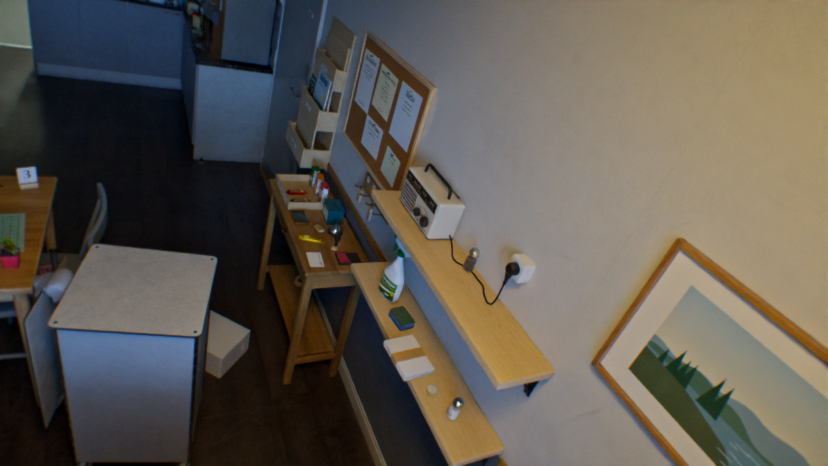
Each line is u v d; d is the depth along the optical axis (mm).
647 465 1091
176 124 4627
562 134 1305
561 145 1309
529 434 1427
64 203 3252
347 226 2547
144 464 2043
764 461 871
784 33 846
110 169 3724
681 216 1019
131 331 1547
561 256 1314
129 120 4435
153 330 1574
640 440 1107
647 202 1088
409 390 2061
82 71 4813
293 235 2347
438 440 1492
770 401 863
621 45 1141
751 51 894
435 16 1850
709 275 959
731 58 926
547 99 1351
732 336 921
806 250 823
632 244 1123
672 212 1037
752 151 896
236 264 3248
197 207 3643
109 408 1751
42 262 2203
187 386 1760
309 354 2796
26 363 2254
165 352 1646
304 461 2261
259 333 2818
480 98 1615
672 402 1028
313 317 2770
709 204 968
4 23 5472
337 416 2511
